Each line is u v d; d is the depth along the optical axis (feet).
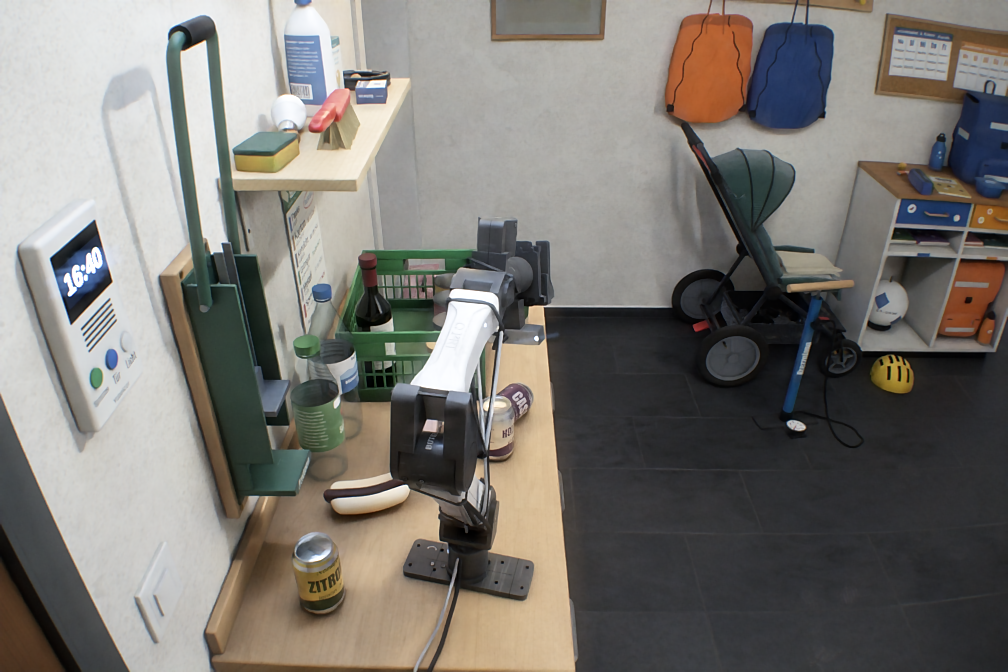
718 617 6.897
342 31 5.882
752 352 9.830
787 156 10.362
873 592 7.064
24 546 1.872
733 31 9.283
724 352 9.842
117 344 2.356
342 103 3.697
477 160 10.521
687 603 7.043
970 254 9.664
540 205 10.859
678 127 10.193
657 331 11.442
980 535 7.594
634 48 9.652
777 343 10.175
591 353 10.907
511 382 5.113
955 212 9.313
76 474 2.238
